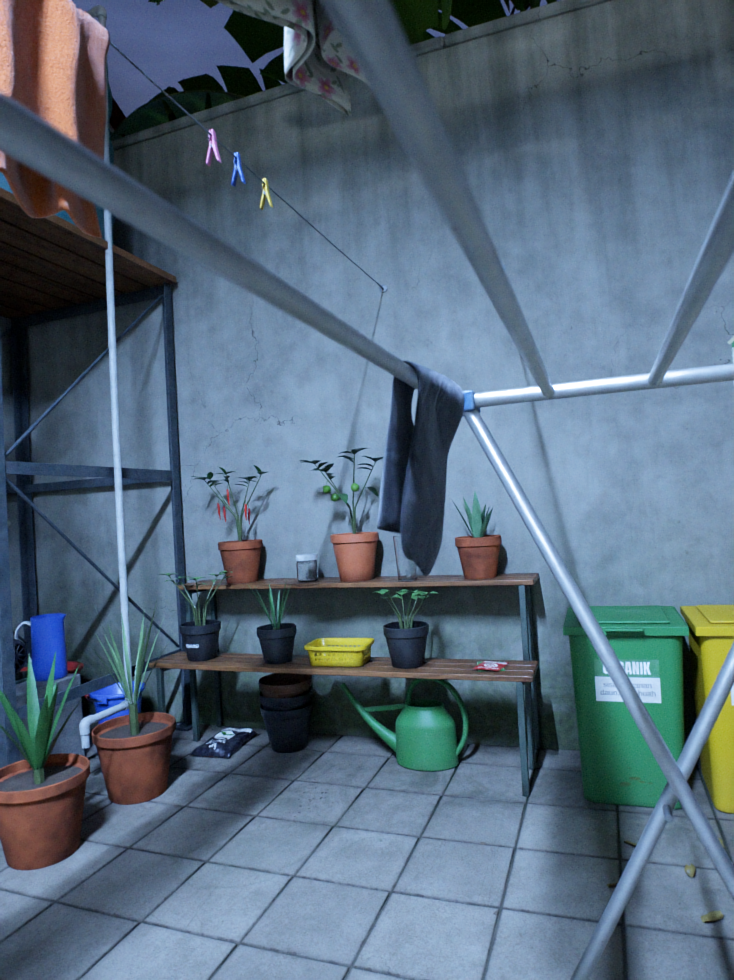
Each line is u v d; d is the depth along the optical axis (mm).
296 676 2468
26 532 2990
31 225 2093
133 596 2815
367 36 160
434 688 2344
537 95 2227
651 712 1723
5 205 1949
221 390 2664
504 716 2256
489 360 2282
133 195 243
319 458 2508
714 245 317
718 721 1668
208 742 2353
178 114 3063
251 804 1907
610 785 1764
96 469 2254
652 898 1336
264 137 2603
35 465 2005
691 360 2056
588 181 2168
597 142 2157
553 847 1567
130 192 241
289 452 2554
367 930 1295
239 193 2642
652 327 2097
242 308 2632
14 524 2987
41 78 896
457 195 250
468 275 2309
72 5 917
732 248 320
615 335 2137
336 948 1245
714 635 1654
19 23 846
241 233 2637
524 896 1377
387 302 2415
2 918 1388
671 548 2074
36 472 2007
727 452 2019
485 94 2290
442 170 230
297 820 1791
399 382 635
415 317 2377
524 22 2230
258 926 1327
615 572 2133
